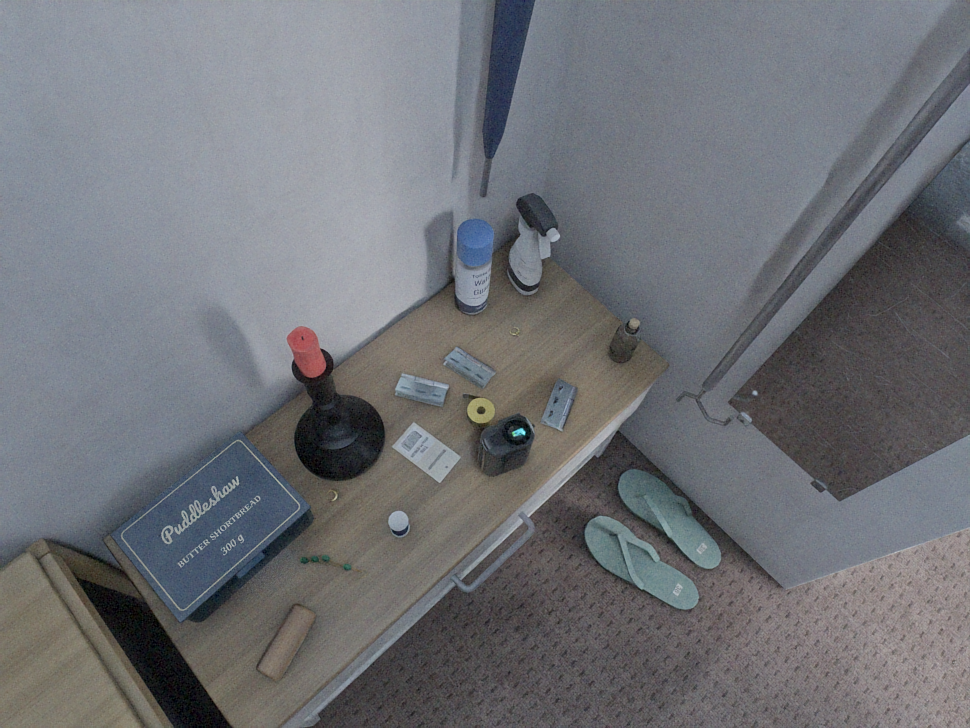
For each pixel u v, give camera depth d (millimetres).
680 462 1401
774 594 1386
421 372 1066
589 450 1135
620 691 1285
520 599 1349
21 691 708
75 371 682
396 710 1245
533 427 944
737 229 891
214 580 842
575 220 1158
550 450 1021
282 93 624
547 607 1346
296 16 576
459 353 1077
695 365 1152
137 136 548
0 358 605
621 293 1188
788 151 760
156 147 568
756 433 1138
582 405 1058
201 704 999
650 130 900
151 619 1264
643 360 1102
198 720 934
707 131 830
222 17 529
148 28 493
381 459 997
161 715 730
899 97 634
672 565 1400
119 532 861
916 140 600
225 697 843
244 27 548
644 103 879
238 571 850
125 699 715
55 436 728
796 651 1338
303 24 587
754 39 708
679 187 924
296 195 735
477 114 872
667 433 1369
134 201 590
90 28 465
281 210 735
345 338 1041
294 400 1030
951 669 1342
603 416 1052
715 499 1385
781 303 847
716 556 1400
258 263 770
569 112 1000
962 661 1350
